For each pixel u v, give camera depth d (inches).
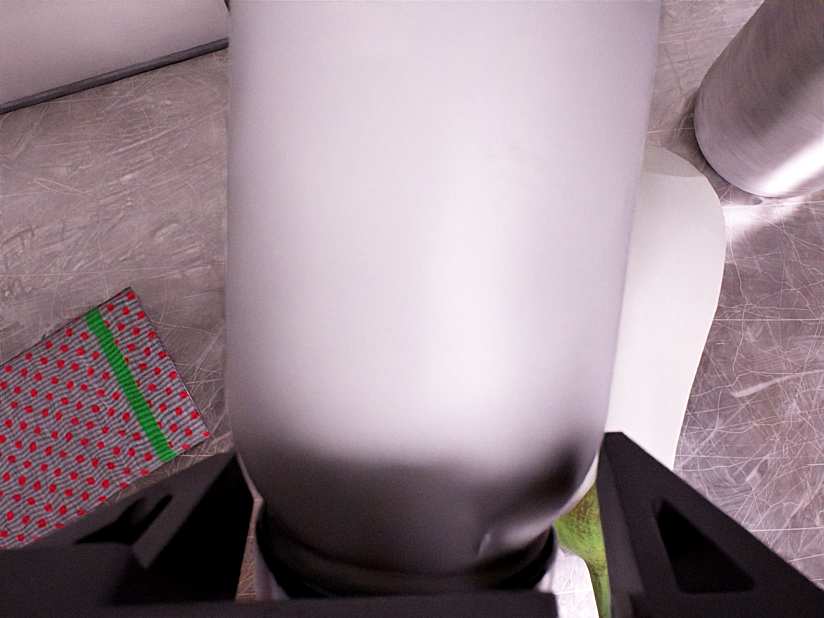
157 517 4.48
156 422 11.79
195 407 11.90
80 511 11.59
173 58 13.36
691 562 4.76
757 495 11.65
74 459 11.71
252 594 11.47
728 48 11.13
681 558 4.85
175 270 12.38
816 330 12.09
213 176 12.66
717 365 12.01
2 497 11.62
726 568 4.43
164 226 12.52
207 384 12.04
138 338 12.04
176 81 12.97
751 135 10.69
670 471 4.93
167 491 4.86
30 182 12.68
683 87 12.86
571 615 11.37
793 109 9.62
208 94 12.93
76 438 11.77
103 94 12.95
